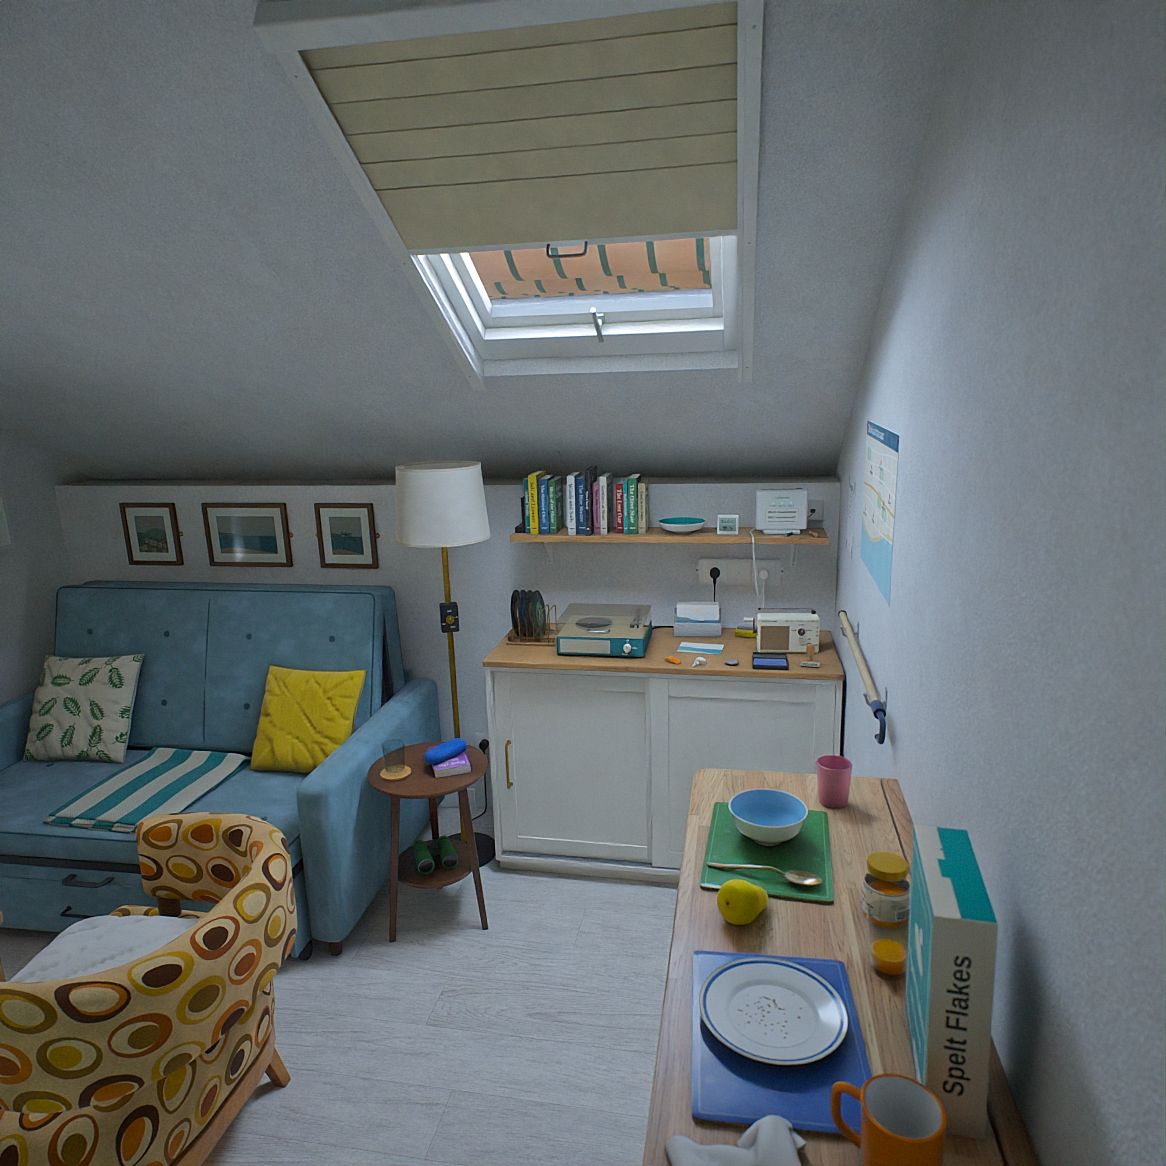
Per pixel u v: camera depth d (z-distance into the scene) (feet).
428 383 8.956
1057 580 2.933
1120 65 2.571
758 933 4.315
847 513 8.992
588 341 8.173
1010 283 3.543
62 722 10.309
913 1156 2.835
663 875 9.859
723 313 7.594
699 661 9.088
